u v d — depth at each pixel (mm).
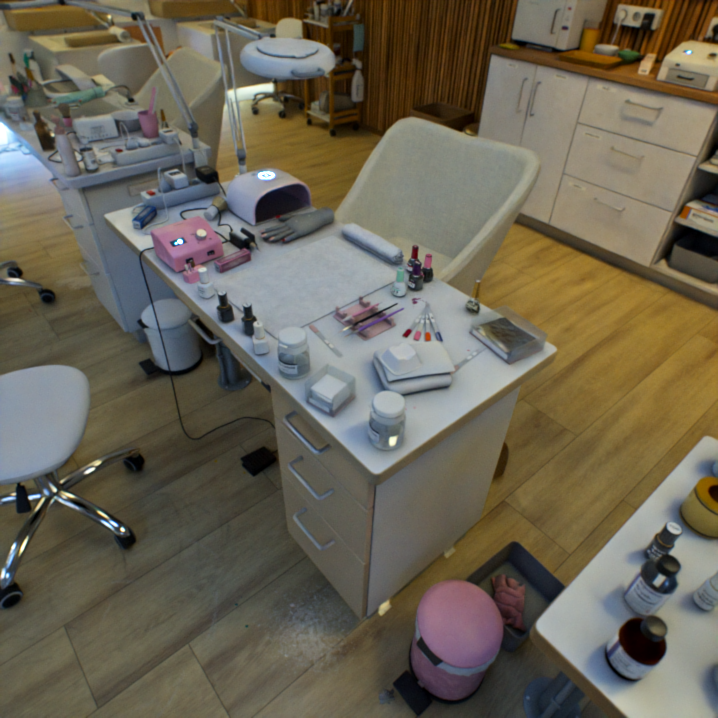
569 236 3026
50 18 4157
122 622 1400
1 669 1308
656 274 2733
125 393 2048
